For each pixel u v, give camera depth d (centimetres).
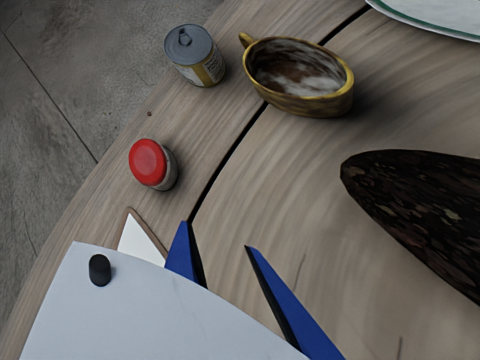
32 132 157.1
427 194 31.1
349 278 35.3
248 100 43.7
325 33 44.1
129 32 156.7
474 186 30.7
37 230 127.3
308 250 36.3
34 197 135.5
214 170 41.7
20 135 161.0
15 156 154.8
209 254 39.0
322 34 44.1
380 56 41.0
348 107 38.0
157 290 7.8
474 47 39.9
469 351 33.6
